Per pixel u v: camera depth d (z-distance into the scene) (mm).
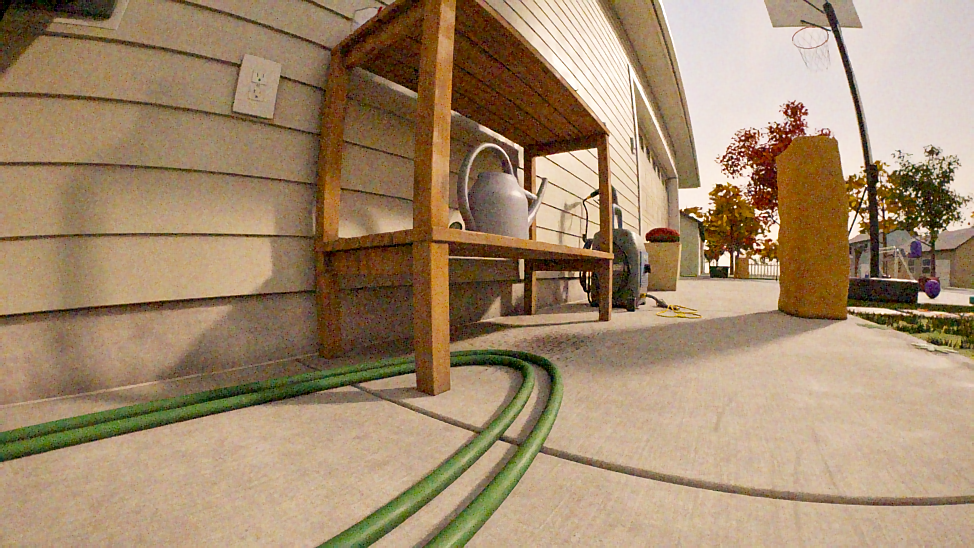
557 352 746
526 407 442
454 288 1091
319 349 671
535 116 1022
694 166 8233
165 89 368
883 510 136
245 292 553
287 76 562
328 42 623
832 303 1055
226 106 473
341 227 727
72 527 98
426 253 467
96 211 310
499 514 229
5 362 181
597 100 2219
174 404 329
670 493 237
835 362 518
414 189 474
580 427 377
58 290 263
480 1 501
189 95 408
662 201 6608
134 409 281
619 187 2677
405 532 204
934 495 117
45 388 242
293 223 629
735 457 273
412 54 658
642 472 277
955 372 311
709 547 169
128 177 350
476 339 891
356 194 758
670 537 187
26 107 163
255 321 588
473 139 1097
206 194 475
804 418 321
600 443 336
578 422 391
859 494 165
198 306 490
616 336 912
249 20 461
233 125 496
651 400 446
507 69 745
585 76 2029
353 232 754
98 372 328
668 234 2882
